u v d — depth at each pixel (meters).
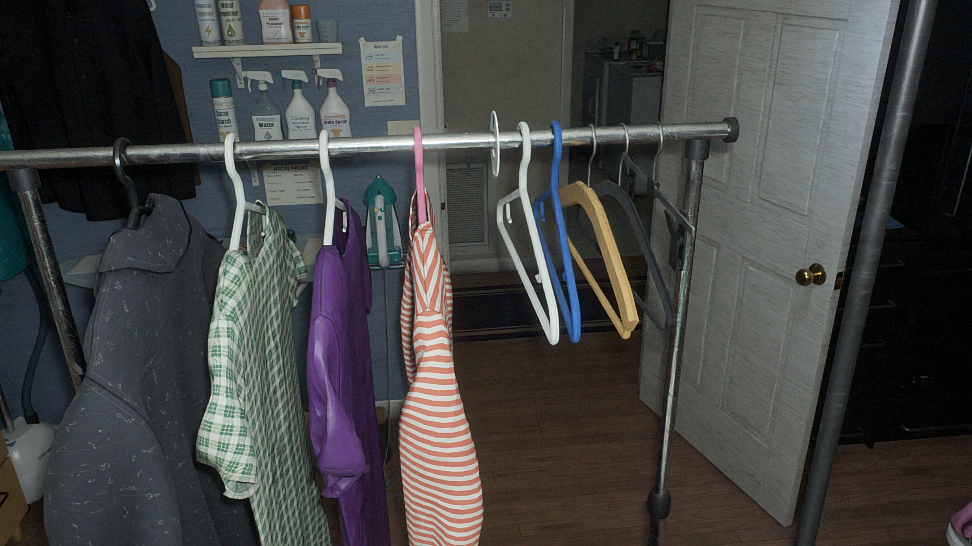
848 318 0.755
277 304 1.120
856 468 2.748
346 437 0.856
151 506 0.885
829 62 1.969
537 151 4.154
